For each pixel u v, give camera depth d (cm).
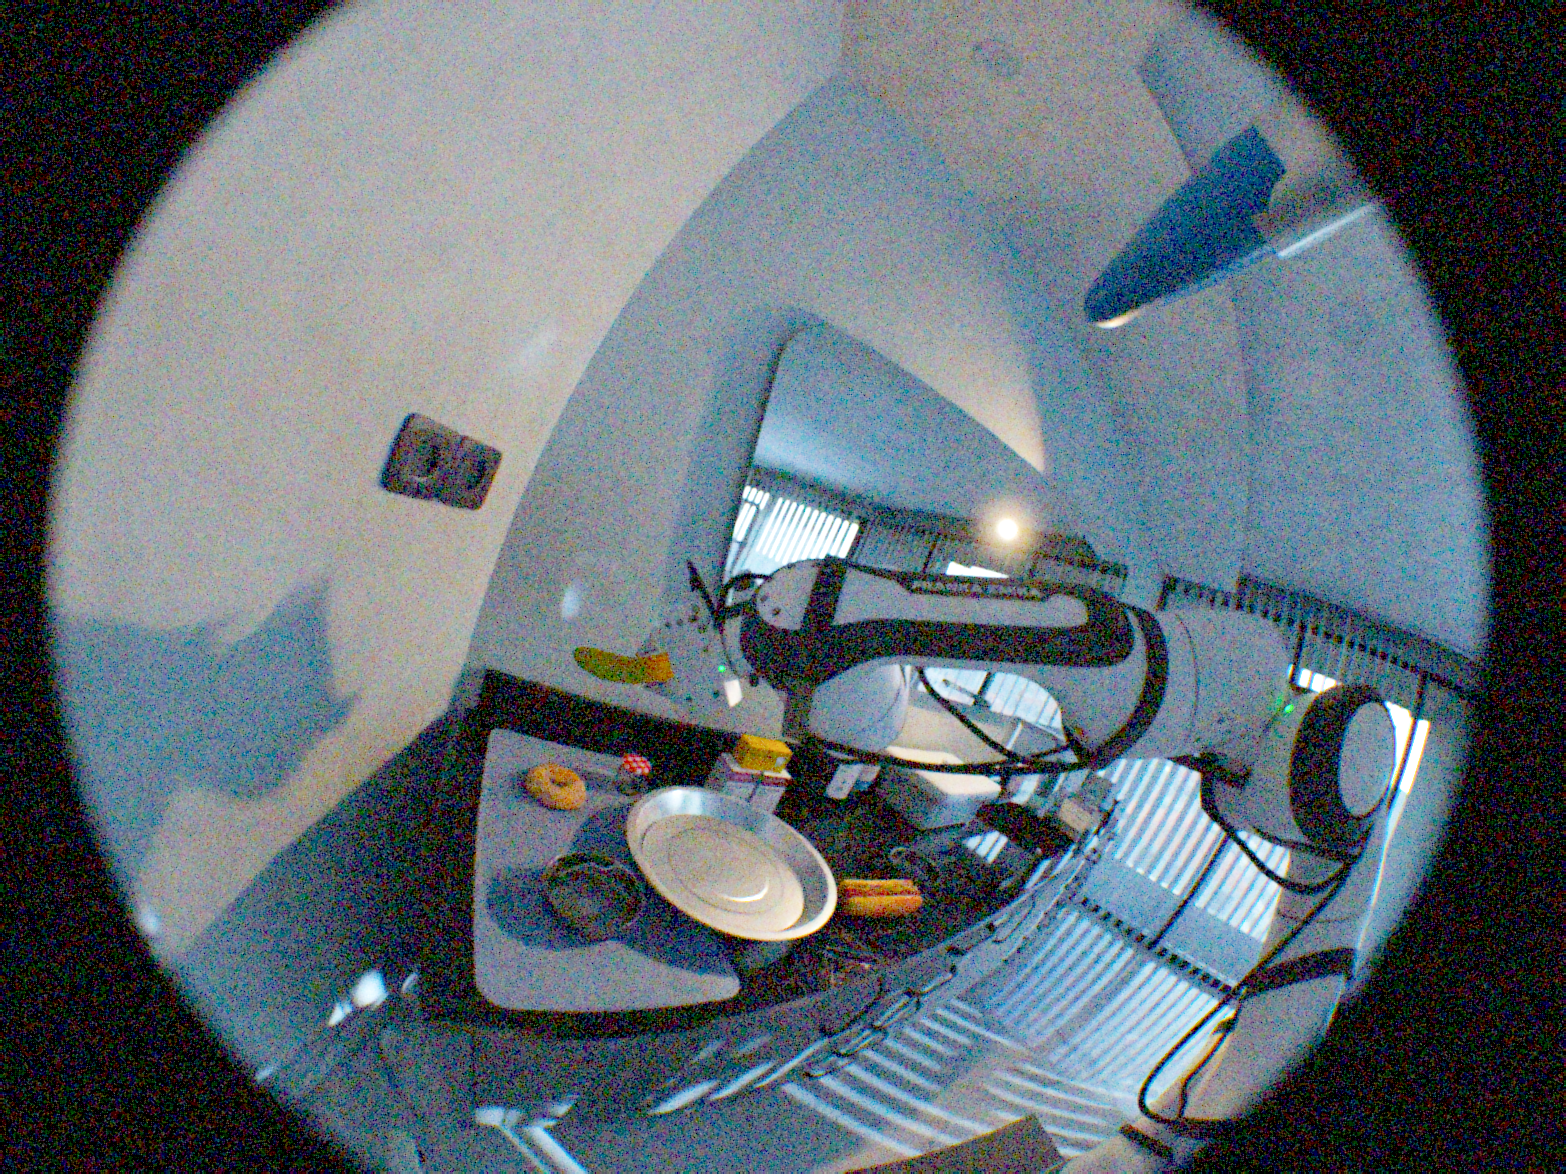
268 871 17.5
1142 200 48.9
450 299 27.8
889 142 65.6
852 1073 67.7
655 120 32.8
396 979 41.3
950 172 75.2
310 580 25.0
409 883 49.1
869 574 26.9
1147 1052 50.3
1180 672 18.1
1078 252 78.9
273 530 19.4
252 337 11.0
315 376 18.4
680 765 75.3
